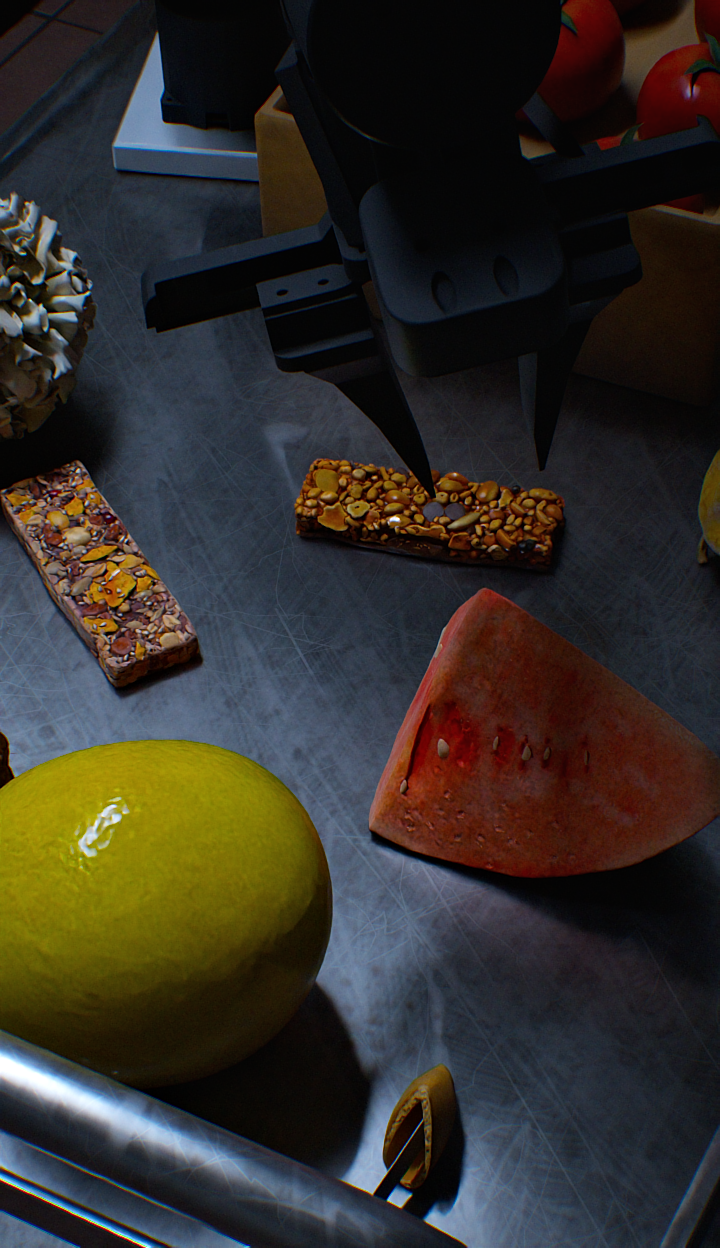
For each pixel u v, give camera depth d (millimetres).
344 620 946
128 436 1020
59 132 1164
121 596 940
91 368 1050
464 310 631
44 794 756
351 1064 812
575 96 1113
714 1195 762
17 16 2748
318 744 905
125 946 734
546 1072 807
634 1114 796
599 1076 806
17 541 981
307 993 783
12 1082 679
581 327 742
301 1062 813
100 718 917
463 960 838
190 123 1137
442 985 832
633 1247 764
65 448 1017
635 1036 815
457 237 642
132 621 932
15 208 990
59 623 950
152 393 1038
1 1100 679
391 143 620
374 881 862
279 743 906
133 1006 738
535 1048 814
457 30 605
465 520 958
